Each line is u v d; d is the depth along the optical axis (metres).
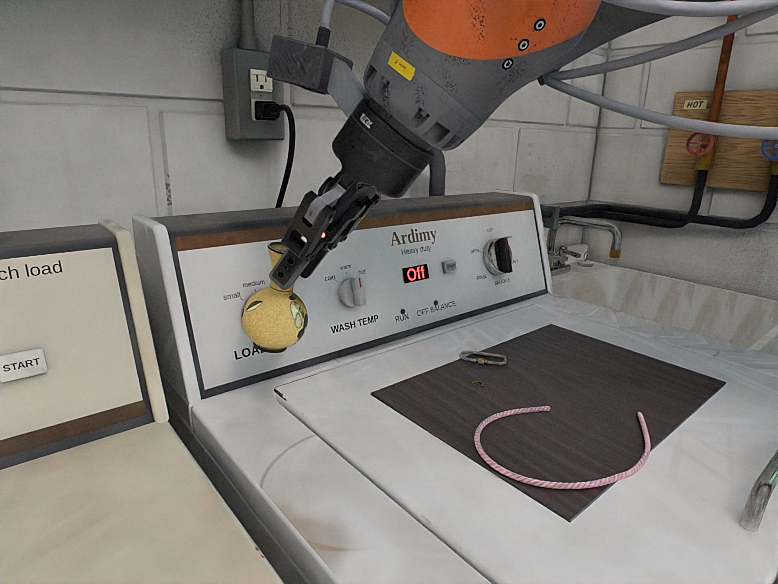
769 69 1.048
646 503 0.382
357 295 0.625
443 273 0.754
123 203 0.649
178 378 0.522
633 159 1.307
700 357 0.654
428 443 0.454
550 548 0.338
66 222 0.612
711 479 0.411
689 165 1.188
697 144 1.102
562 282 1.211
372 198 0.479
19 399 0.411
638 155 1.295
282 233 0.590
